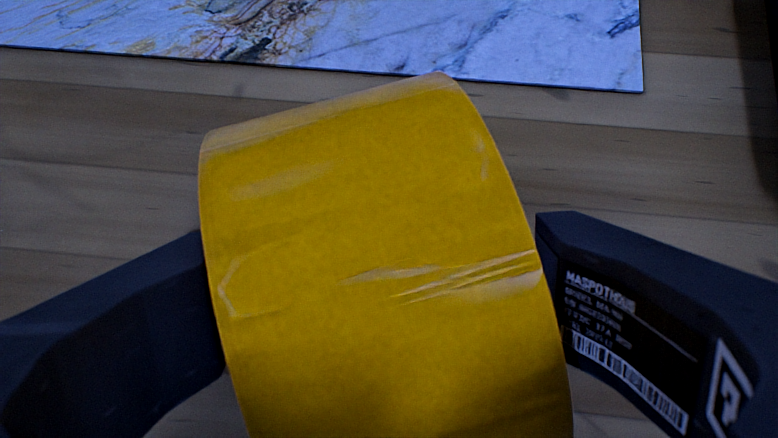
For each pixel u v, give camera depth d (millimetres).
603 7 255
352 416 100
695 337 80
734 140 233
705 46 249
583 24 252
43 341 78
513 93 244
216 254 102
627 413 197
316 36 254
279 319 99
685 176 228
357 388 99
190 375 106
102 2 265
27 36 260
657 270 90
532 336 102
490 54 248
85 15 263
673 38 251
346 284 100
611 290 97
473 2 258
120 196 233
